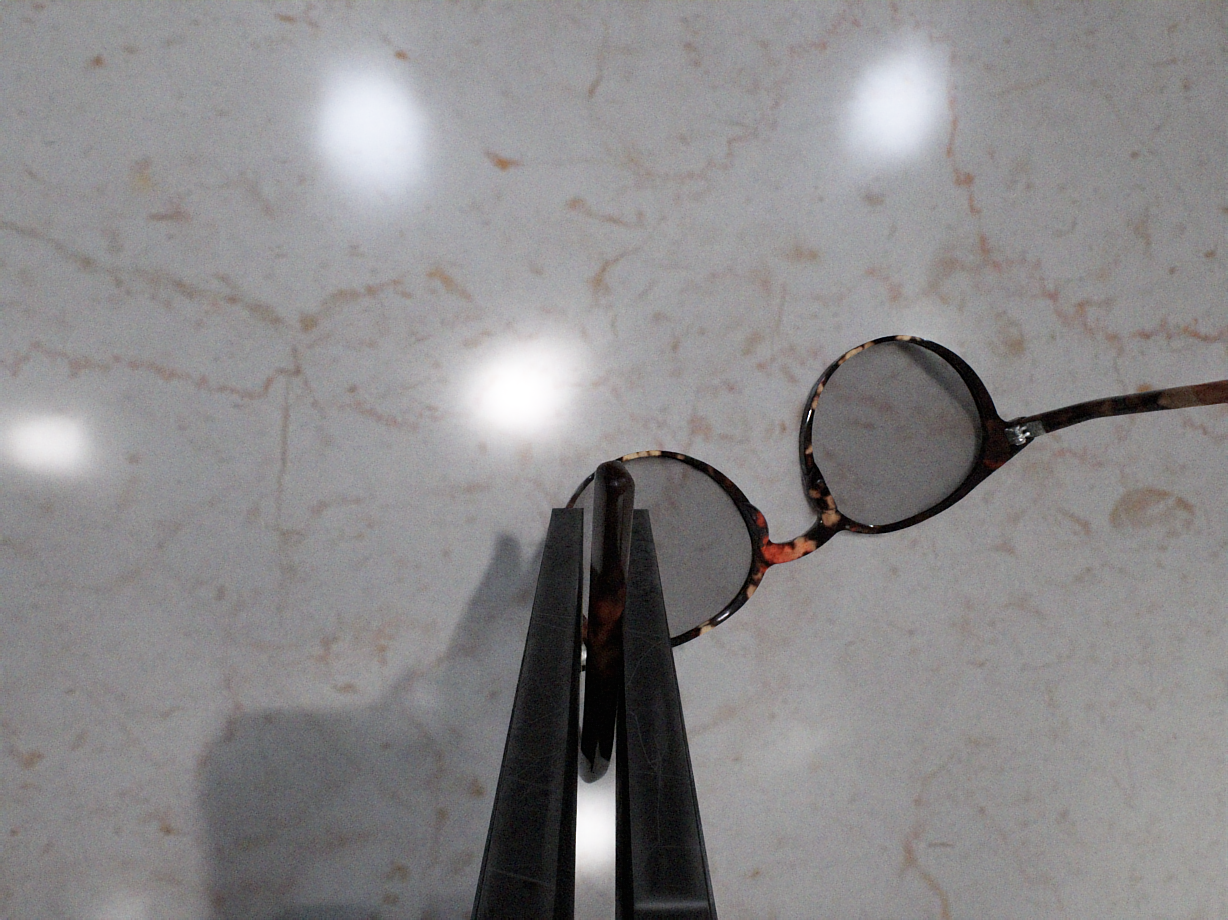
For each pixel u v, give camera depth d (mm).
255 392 192
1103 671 232
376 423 197
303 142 194
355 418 196
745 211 213
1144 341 234
